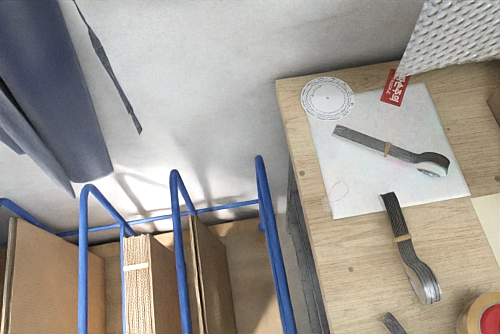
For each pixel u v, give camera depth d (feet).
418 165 2.682
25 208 4.249
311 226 2.602
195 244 4.086
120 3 2.363
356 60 3.114
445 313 2.364
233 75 3.035
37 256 3.960
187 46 2.722
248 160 4.146
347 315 2.378
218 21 2.587
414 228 2.574
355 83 3.034
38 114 2.552
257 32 2.717
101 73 2.805
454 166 2.732
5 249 4.106
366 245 2.540
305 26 2.740
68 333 4.139
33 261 3.889
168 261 4.480
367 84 3.027
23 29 2.178
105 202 3.916
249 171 4.349
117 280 5.030
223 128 3.596
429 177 2.706
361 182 2.708
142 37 2.598
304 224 4.093
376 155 2.785
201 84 3.063
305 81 3.057
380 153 2.737
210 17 2.550
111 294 4.964
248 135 3.755
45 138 2.770
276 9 2.580
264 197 3.376
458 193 2.654
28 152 2.596
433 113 2.903
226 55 2.850
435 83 3.010
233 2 2.483
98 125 2.947
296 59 2.998
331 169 2.754
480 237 2.536
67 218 4.602
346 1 2.615
